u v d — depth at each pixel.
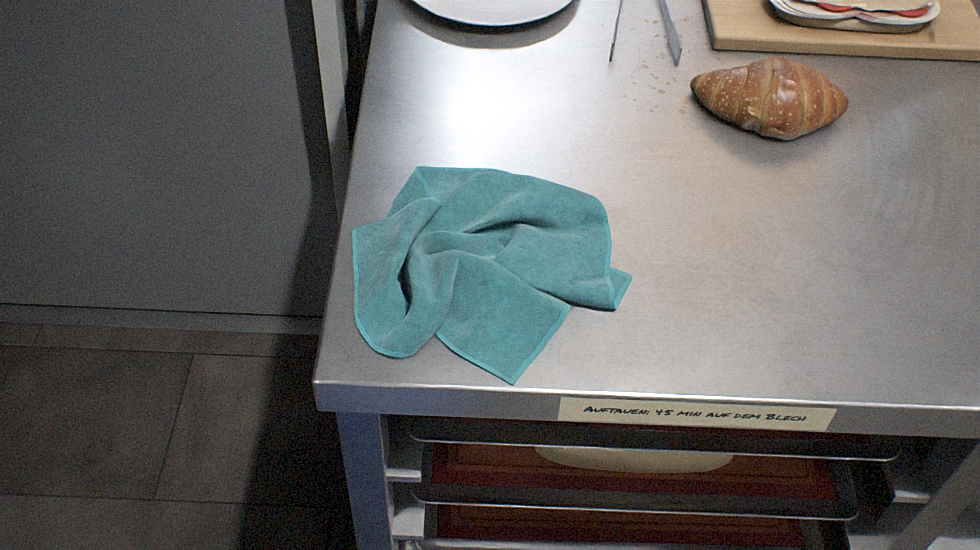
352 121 1.393
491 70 0.916
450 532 1.023
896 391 0.691
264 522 1.568
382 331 0.706
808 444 0.847
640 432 0.849
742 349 0.710
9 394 1.710
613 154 0.845
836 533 1.024
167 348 1.787
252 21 1.327
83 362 1.760
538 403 0.691
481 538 1.020
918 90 0.919
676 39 0.924
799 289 0.750
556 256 0.735
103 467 1.623
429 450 0.960
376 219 0.783
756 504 0.934
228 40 1.353
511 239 0.770
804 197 0.818
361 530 0.893
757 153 0.852
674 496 0.936
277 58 1.375
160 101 1.441
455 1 0.973
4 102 1.451
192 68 1.392
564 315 0.701
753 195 0.817
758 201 0.813
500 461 0.951
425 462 0.950
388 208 0.792
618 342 0.711
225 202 1.605
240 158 1.527
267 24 1.331
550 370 0.692
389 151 0.837
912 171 0.844
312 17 1.320
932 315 0.738
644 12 0.987
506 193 0.768
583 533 1.028
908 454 0.847
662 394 0.682
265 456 1.647
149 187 1.582
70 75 1.408
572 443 0.836
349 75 1.343
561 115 0.877
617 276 0.750
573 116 0.876
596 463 0.935
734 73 0.862
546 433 0.845
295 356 1.785
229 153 1.519
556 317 0.701
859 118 0.889
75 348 1.779
